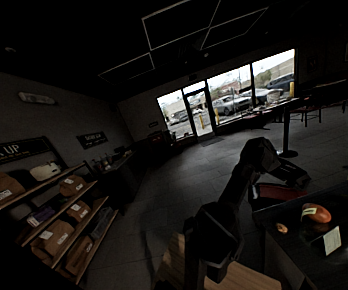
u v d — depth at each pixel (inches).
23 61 41.49
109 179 70.62
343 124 74.25
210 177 74.41
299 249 10.47
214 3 47.20
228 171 73.58
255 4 55.39
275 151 10.40
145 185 95.14
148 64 79.22
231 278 13.03
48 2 28.05
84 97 86.74
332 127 76.15
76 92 79.86
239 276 12.94
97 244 46.24
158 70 94.98
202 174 81.11
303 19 86.47
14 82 44.81
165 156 142.82
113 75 76.66
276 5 60.51
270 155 9.14
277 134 97.97
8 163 36.41
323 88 139.43
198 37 68.55
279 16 72.43
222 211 8.21
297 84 138.47
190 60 97.31
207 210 9.04
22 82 47.85
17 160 38.98
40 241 32.64
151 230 51.53
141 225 56.27
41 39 36.67
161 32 54.14
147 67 82.81
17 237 30.03
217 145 124.70
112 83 87.20
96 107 98.13
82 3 31.52
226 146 113.32
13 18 27.92
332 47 117.92
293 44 122.17
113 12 37.50
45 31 34.79
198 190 66.55
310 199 14.38
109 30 43.59
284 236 11.92
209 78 134.54
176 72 113.32
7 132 38.50
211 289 12.73
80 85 73.86
